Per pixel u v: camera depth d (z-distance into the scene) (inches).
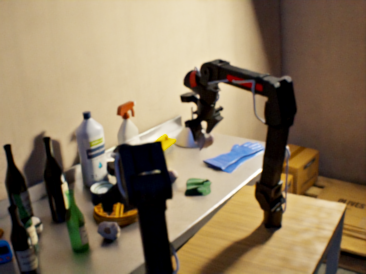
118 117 76.23
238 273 44.45
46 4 60.90
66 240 53.84
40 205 62.87
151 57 80.30
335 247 55.92
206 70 51.49
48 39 62.33
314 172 119.84
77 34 66.33
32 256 45.77
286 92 47.86
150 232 32.85
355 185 117.94
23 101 60.81
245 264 45.77
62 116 66.76
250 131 114.45
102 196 47.49
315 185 122.43
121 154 33.21
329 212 53.46
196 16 88.83
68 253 51.13
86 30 67.56
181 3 84.45
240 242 49.74
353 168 118.82
